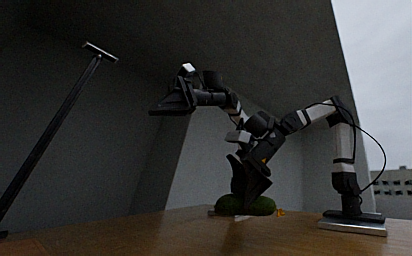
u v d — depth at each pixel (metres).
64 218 1.442
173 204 1.523
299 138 4.676
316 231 0.391
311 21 1.453
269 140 0.380
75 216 1.496
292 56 1.857
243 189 0.373
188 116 1.858
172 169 1.629
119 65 1.937
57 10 1.315
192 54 1.796
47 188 1.391
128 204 1.827
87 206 1.567
